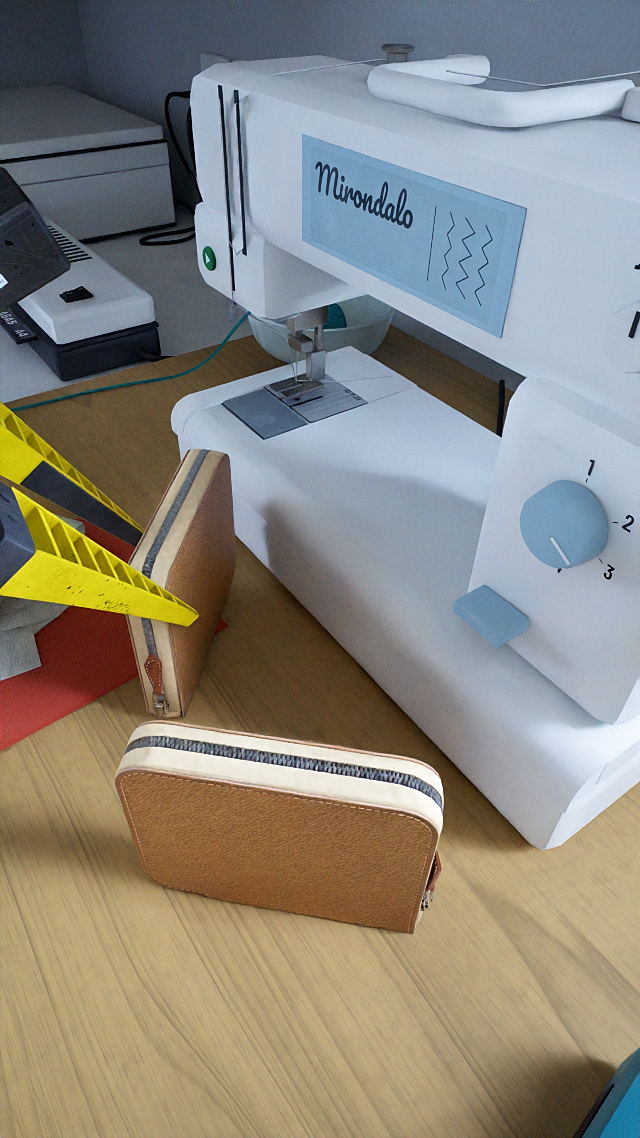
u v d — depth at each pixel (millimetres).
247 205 381
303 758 266
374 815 248
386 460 451
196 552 371
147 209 1051
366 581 374
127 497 545
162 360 716
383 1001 291
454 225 267
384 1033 283
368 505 415
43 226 213
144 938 308
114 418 631
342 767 252
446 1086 270
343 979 297
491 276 261
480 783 346
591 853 339
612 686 281
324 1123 261
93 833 343
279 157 342
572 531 248
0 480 559
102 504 344
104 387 668
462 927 313
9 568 228
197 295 895
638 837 345
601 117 285
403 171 278
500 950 306
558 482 258
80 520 521
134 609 300
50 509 533
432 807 248
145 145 1001
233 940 308
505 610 308
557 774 295
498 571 311
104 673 415
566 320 243
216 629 442
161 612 316
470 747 341
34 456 312
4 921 313
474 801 358
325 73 363
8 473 311
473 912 318
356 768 252
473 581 333
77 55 1271
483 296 268
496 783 334
